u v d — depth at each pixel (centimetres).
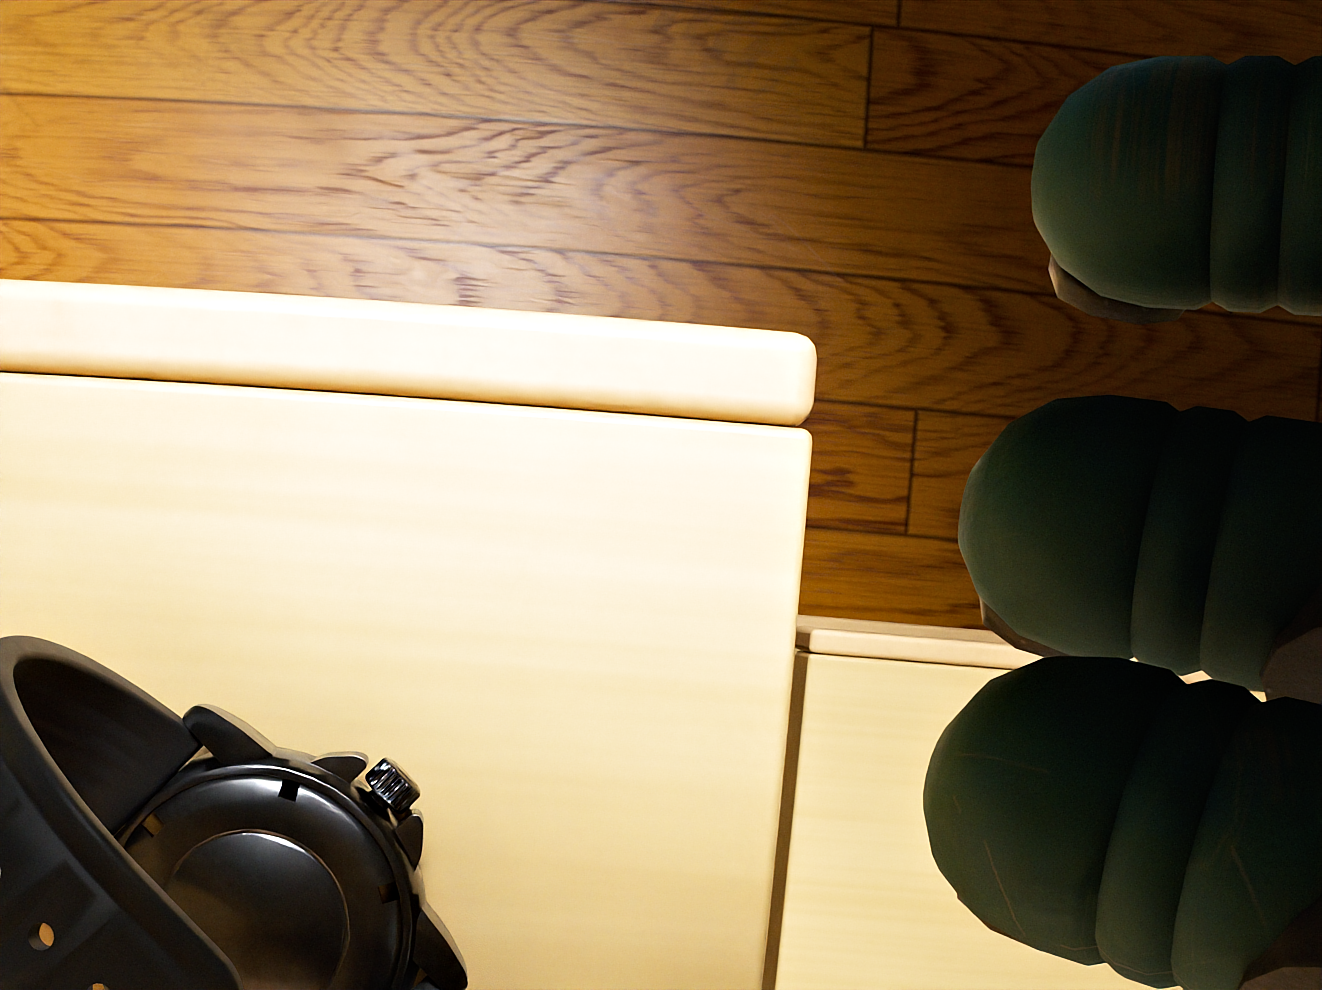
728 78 96.7
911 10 95.8
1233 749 6.5
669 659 20.8
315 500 20.8
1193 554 7.7
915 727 39.7
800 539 20.6
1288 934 6.2
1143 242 8.2
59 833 14.3
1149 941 6.6
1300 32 94.9
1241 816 6.3
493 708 21.0
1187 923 6.5
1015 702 7.1
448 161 97.8
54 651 17.8
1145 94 8.1
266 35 97.4
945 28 95.8
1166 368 97.4
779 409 20.4
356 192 98.2
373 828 19.9
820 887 40.2
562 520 20.7
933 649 39.4
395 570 20.8
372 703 21.0
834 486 99.0
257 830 19.9
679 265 97.9
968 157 96.6
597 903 21.2
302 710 21.0
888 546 99.2
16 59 98.0
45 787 14.4
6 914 14.3
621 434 20.5
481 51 97.0
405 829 20.1
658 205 97.6
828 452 98.8
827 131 96.8
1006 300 97.4
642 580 20.7
